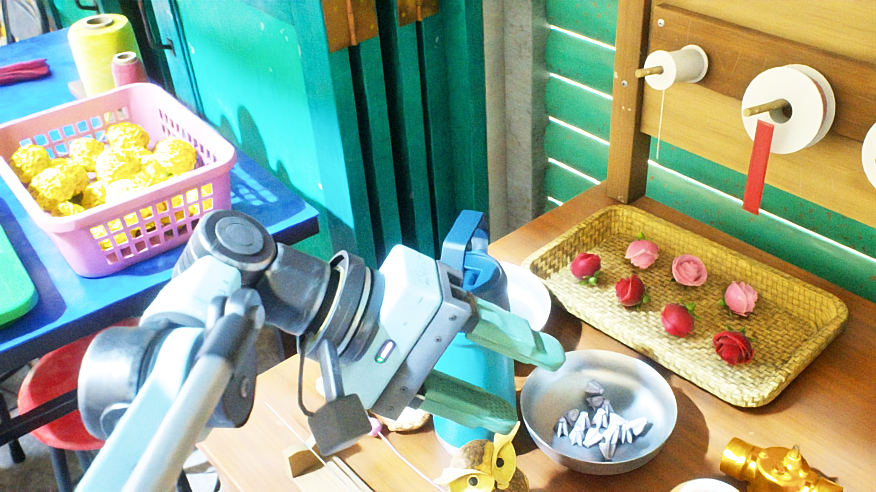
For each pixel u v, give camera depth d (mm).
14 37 2339
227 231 501
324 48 1218
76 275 1067
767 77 831
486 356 713
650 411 801
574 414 803
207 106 1659
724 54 895
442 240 1546
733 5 882
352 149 1320
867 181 851
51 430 1322
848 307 926
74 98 1469
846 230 1072
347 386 546
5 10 2302
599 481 762
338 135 1295
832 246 1111
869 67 790
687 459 776
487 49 1347
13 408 1967
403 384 551
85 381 415
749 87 847
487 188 1486
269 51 1371
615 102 1044
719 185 1195
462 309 527
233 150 1091
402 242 1547
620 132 1058
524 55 1339
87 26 1320
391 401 557
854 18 793
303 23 1232
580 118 1346
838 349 877
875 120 801
